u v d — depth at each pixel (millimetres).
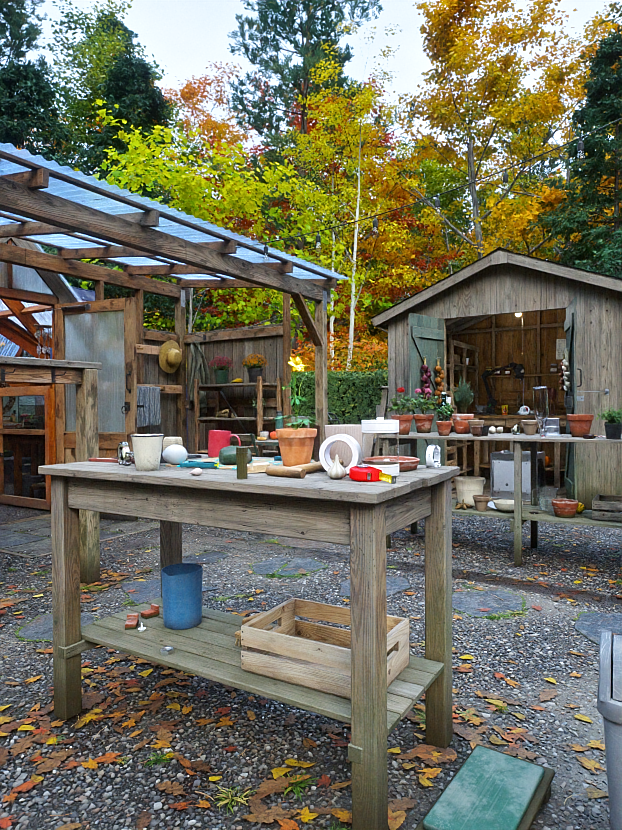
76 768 1618
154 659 1735
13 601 3004
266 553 3967
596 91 15472
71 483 1848
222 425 6317
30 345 6445
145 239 3653
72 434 5336
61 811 1440
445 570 1676
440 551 1679
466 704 1948
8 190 2893
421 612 2825
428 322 5956
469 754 1582
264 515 1449
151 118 22937
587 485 5496
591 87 15321
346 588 3174
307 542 4258
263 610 2859
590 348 5464
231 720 1860
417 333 5790
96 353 5242
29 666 2255
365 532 1281
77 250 5128
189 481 1514
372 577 1274
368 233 34690
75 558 1885
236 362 6201
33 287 5244
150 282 6123
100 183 3206
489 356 7912
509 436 3778
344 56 23584
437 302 6239
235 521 1498
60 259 5215
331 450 1783
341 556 3880
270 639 1576
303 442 1730
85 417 3280
